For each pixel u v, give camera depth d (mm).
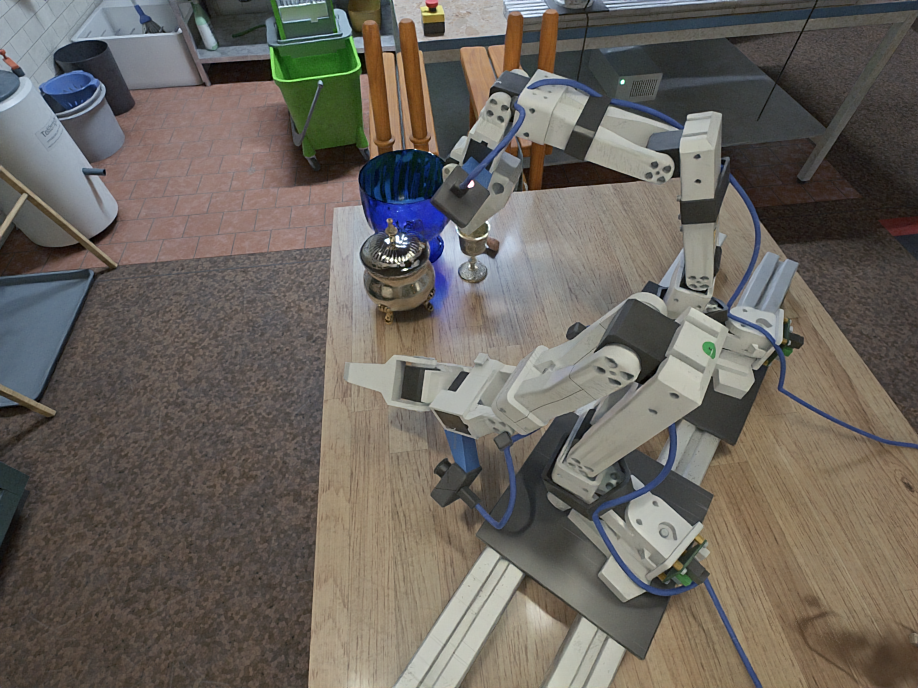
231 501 1420
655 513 367
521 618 432
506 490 453
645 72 2193
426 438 535
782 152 2422
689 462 478
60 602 1268
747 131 2123
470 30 1553
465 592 408
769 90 2330
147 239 2093
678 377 226
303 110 2130
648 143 386
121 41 2662
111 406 1611
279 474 1467
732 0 1574
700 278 433
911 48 3078
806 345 604
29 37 2357
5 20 2224
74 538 1363
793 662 410
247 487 1444
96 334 1791
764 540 469
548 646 419
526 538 428
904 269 1941
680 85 2368
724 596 440
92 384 1663
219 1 3062
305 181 2324
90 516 1399
